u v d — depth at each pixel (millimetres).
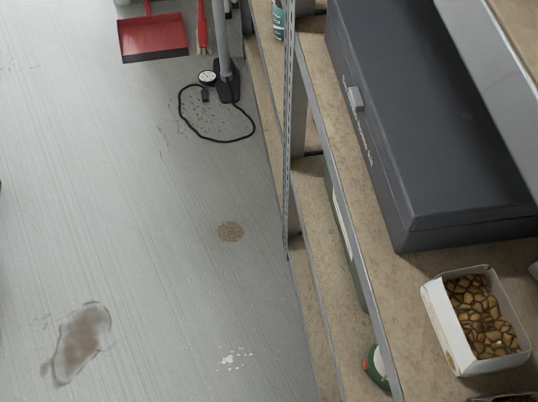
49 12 2323
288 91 1050
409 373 594
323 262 1122
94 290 1651
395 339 614
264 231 1748
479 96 665
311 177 1234
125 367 1527
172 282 1661
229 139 1947
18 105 2048
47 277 1676
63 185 1854
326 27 838
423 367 597
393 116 651
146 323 1594
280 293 1636
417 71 689
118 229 1761
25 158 1917
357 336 1040
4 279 1674
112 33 2248
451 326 579
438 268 658
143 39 2221
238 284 1654
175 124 1987
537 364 596
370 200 711
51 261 1704
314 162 1256
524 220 628
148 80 2105
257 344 1556
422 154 621
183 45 2198
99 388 1498
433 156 619
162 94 2066
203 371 1518
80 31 2257
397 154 621
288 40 954
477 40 299
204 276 1669
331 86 817
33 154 1926
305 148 1277
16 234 1757
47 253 1719
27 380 1513
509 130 281
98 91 2079
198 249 1718
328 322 1055
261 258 1698
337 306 1072
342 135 768
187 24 2269
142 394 1488
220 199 1815
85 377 1515
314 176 1235
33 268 1692
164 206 1804
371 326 1050
